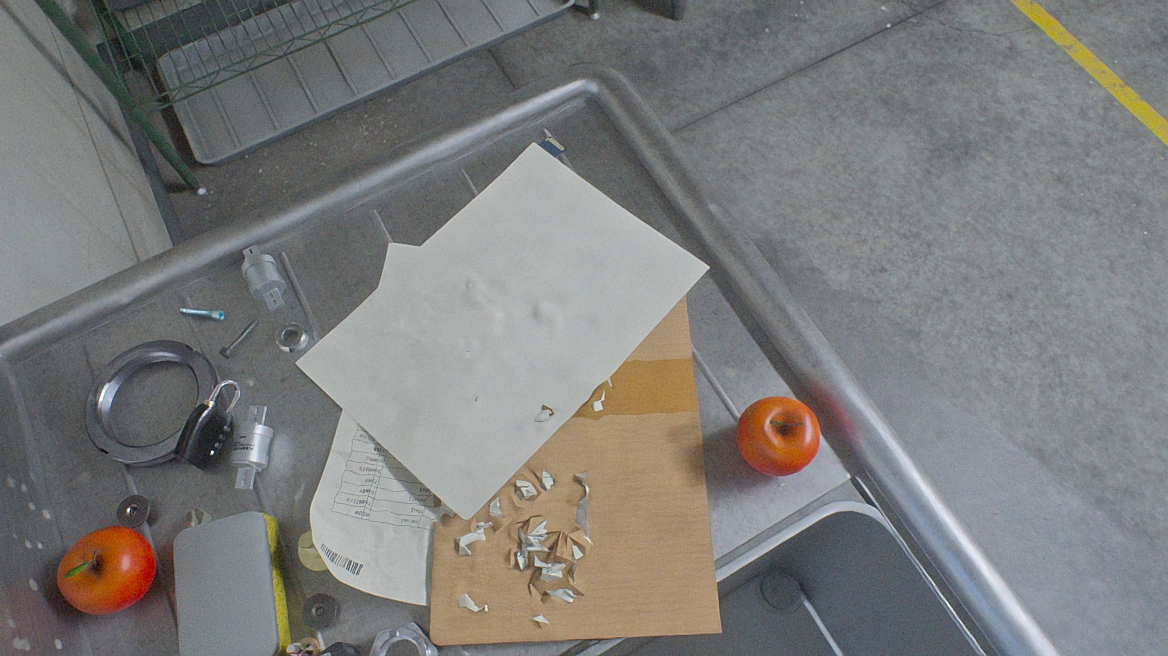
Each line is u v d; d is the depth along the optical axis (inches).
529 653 22.89
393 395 26.17
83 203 49.12
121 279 27.45
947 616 23.13
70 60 63.25
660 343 26.60
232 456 24.45
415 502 24.70
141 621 23.55
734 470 24.94
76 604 22.00
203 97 76.75
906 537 23.82
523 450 24.82
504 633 22.69
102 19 73.33
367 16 80.54
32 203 41.33
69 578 22.01
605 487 24.60
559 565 23.39
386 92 76.12
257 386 26.58
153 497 25.10
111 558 22.21
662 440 24.91
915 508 23.59
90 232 47.72
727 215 27.95
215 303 27.93
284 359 26.96
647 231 28.49
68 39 54.71
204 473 25.38
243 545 23.16
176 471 25.43
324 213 28.95
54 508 25.04
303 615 23.20
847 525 25.80
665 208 29.03
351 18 80.49
